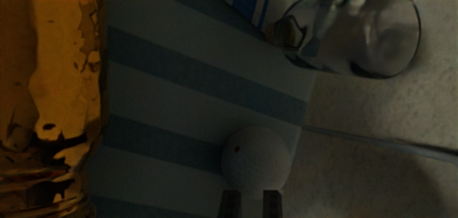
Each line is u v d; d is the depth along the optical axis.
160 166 0.248
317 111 0.471
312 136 0.467
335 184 0.418
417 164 0.345
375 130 0.393
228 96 0.265
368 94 0.412
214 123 0.263
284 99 0.286
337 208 0.407
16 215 0.160
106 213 0.236
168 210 0.253
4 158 0.148
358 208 0.385
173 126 0.250
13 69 0.143
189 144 0.256
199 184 0.262
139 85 0.238
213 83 0.260
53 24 0.149
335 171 0.423
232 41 0.263
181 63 0.248
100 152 0.231
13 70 0.143
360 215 0.381
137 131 0.240
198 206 0.263
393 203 0.355
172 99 0.248
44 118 0.150
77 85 0.158
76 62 0.158
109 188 0.235
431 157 0.308
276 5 0.275
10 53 0.142
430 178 0.332
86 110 0.163
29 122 0.148
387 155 0.373
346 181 0.407
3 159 0.148
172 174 0.252
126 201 0.241
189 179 0.258
